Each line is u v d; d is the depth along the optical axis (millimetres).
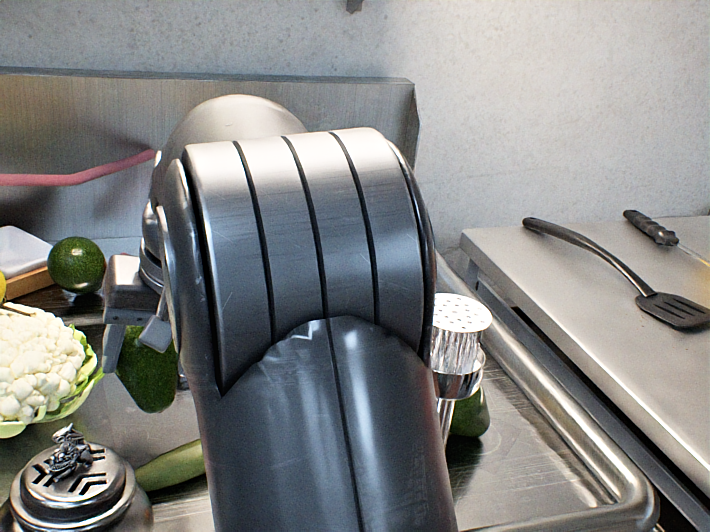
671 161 1738
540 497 944
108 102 1258
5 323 905
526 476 972
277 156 326
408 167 336
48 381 881
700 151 1752
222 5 1291
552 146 1620
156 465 873
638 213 1456
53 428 951
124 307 783
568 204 1699
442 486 330
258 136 391
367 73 1421
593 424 1006
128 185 1326
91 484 785
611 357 1073
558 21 1501
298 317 311
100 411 984
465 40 1455
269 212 309
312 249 309
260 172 318
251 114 431
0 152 1240
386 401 315
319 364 308
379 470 309
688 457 933
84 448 734
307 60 1375
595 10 1516
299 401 307
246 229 305
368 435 309
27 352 881
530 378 1090
